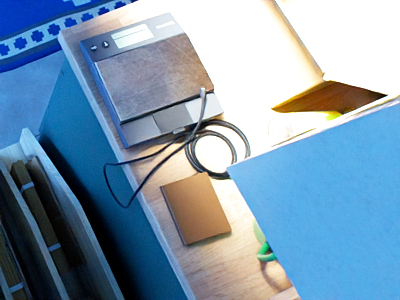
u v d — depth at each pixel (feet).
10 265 4.266
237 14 3.104
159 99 3.004
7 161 5.862
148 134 2.986
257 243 2.906
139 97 3.004
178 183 2.942
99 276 4.367
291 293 2.723
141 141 2.972
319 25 3.341
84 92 3.275
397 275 1.417
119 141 3.069
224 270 2.855
